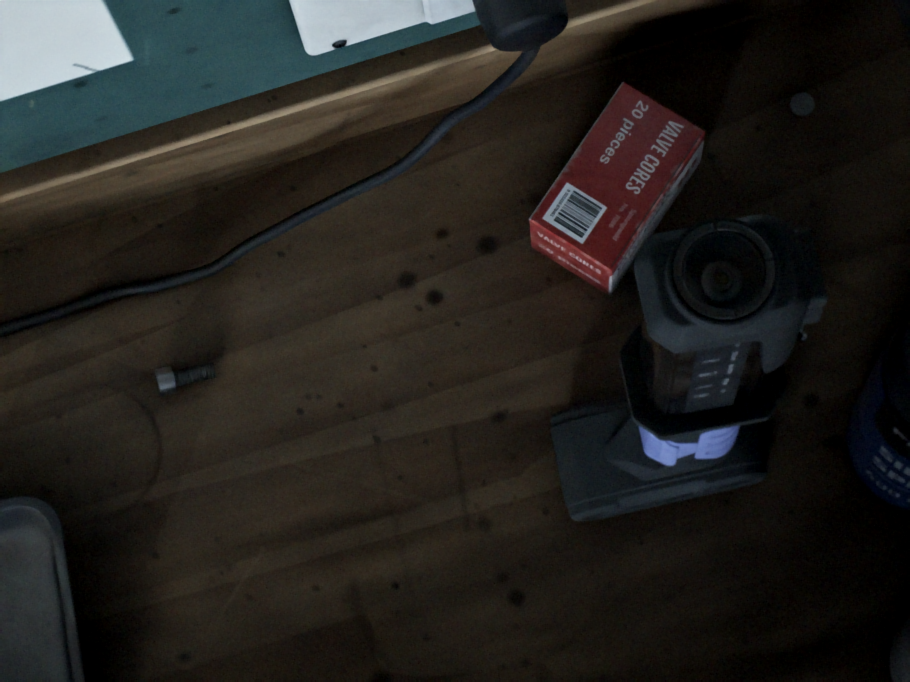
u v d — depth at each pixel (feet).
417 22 3.630
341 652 3.883
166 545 3.959
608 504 3.821
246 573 3.934
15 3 3.266
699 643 3.832
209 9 3.474
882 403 3.444
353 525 3.938
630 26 3.989
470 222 4.060
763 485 3.891
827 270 3.978
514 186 4.070
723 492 3.894
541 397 3.966
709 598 3.850
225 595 3.927
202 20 3.504
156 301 4.076
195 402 4.021
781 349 2.978
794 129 4.050
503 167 4.081
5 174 3.923
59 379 4.055
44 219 4.060
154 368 4.044
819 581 3.840
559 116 4.097
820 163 4.029
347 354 4.018
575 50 4.023
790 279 2.845
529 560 3.894
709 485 3.779
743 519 3.879
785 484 3.888
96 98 3.671
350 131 4.083
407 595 3.897
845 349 3.939
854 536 3.854
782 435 3.910
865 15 4.093
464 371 3.991
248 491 3.971
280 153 4.087
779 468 3.896
